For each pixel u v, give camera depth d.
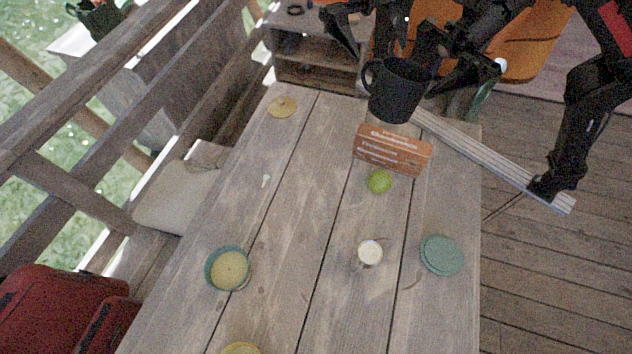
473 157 0.855
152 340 0.623
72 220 1.576
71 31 1.254
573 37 2.423
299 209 0.784
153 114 1.110
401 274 0.689
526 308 1.328
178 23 1.289
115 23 1.128
